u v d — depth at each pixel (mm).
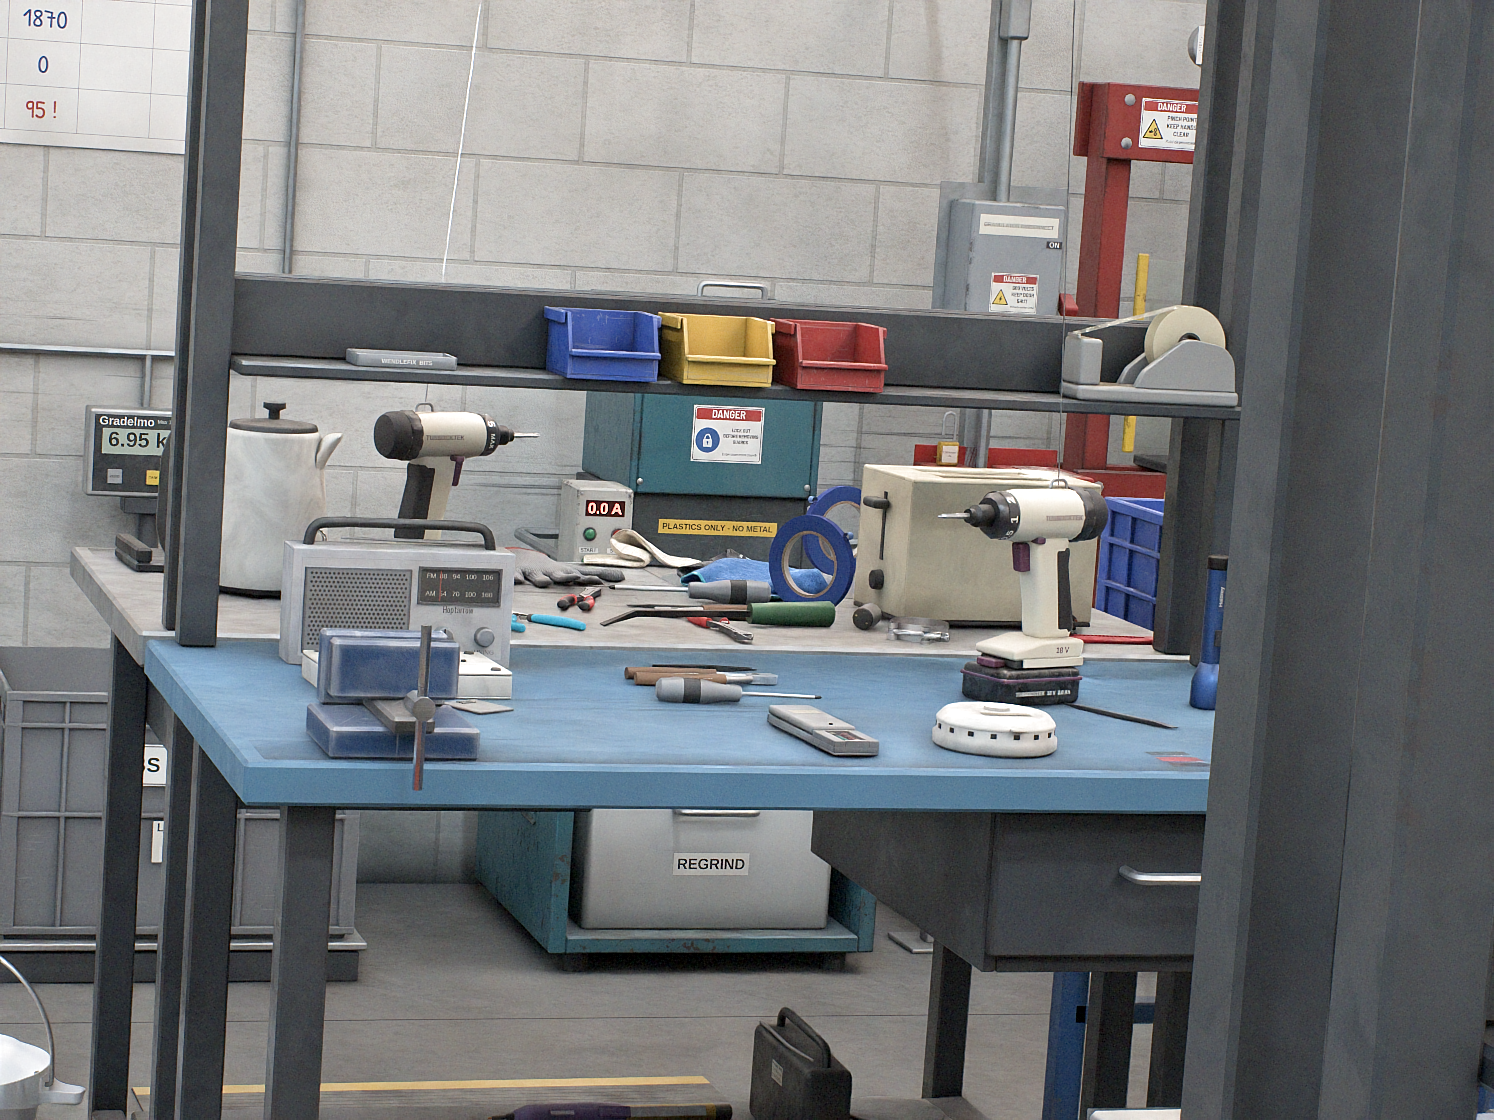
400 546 3789
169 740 3993
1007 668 3792
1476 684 1151
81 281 6483
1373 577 1172
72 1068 5393
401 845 6807
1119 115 6522
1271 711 1253
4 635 6531
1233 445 4130
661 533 6276
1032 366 4070
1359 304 1241
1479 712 1152
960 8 6903
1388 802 1157
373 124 6600
